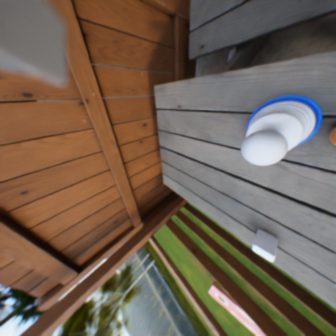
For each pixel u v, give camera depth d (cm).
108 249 99.6
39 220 60.8
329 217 29.9
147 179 109.2
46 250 65.8
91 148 66.4
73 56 46.7
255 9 43.7
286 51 66.8
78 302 69.5
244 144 18.7
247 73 30.8
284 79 26.5
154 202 130.9
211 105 41.2
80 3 45.8
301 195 32.3
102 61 56.6
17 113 44.2
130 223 113.9
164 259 92.1
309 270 38.4
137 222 115.1
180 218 123.4
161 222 109.9
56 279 75.0
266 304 163.3
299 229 35.9
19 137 46.6
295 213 35.1
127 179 87.6
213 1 51.5
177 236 107.6
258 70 29.0
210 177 55.0
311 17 36.3
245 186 43.6
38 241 63.4
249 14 45.3
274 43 68.9
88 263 91.7
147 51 69.7
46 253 65.3
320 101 24.0
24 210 55.3
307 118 23.2
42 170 54.9
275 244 40.3
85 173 68.8
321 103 24.0
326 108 23.8
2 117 42.2
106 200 85.5
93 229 86.7
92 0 47.7
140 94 75.8
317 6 34.8
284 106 24.9
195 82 42.3
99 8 49.8
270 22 42.3
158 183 123.7
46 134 51.7
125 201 94.0
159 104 61.7
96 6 49.0
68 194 66.2
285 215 37.3
